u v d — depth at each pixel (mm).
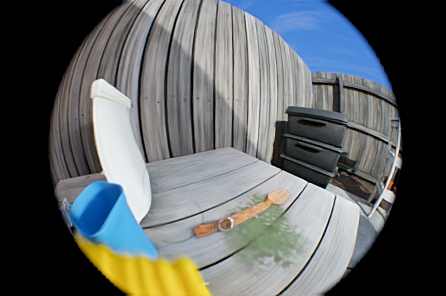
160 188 204
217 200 187
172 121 415
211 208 171
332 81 927
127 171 104
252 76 575
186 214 150
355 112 745
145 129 360
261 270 63
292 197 179
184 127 452
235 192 208
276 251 84
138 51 228
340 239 52
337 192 720
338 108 1008
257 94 636
